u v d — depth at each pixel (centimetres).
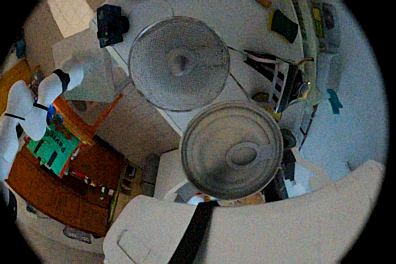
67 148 57.8
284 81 9.2
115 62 73.5
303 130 48.3
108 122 159.2
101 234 103.7
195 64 27.6
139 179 253.2
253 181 7.3
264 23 16.7
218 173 7.8
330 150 24.2
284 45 19.5
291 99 11.0
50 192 60.6
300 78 9.4
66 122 55.6
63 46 20.7
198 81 30.3
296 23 12.8
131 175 247.1
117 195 185.6
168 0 14.7
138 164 261.5
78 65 30.0
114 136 184.9
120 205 176.0
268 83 29.5
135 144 199.2
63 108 53.3
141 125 163.1
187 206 6.2
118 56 24.4
